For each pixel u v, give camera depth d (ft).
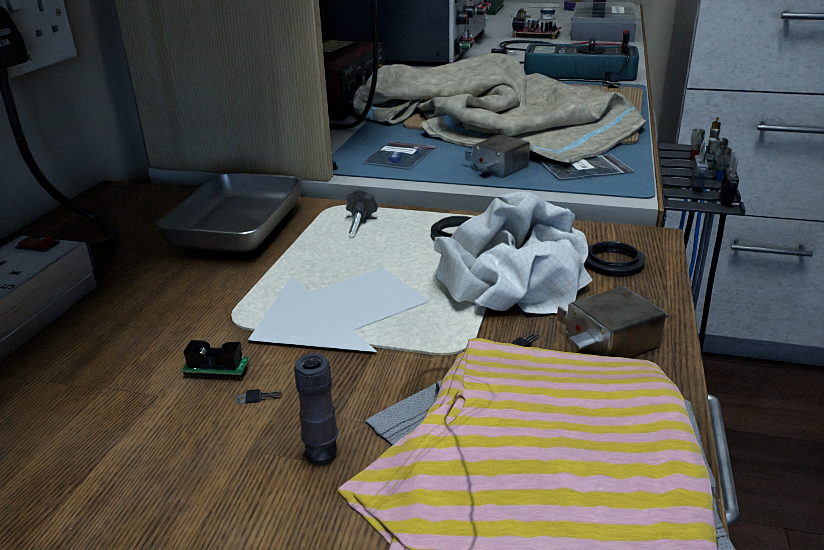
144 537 1.202
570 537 1.120
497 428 1.279
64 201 2.217
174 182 2.765
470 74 3.349
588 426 1.285
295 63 2.420
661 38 6.185
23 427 1.454
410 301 1.834
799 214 4.831
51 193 2.183
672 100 5.415
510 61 3.503
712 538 1.092
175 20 2.455
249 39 2.420
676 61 5.432
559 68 3.838
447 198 2.506
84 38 2.519
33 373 1.615
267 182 2.386
